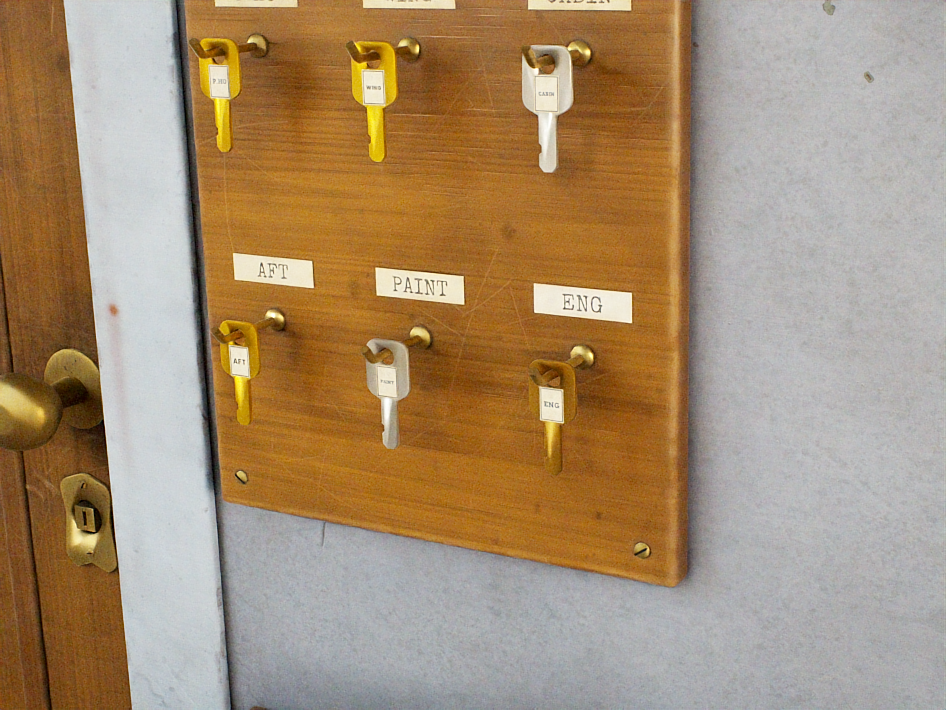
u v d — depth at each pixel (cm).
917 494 71.9
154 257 89.2
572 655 83.2
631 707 82.3
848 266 70.8
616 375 75.8
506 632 84.9
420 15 76.0
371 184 79.8
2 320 103.0
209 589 93.6
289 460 86.8
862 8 67.7
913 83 67.4
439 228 78.5
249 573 92.8
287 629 92.5
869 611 74.5
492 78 75.0
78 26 87.7
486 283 78.0
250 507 91.5
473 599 85.4
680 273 73.3
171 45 85.0
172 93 85.7
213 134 83.8
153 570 95.4
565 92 69.7
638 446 76.2
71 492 104.0
